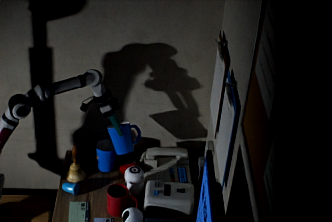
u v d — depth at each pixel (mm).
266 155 1151
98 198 2100
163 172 2198
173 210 1955
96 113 2218
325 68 791
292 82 971
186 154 2208
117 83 2134
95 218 2011
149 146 2319
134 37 2016
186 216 1976
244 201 1427
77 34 2006
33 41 2020
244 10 1551
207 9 1950
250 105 1347
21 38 2011
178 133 2280
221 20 1976
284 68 1034
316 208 803
